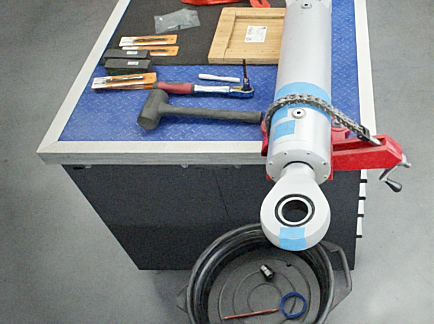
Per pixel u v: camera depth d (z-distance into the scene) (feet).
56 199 7.706
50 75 9.760
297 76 3.946
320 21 4.545
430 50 10.231
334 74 5.206
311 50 4.192
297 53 4.154
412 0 11.535
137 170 4.786
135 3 6.145
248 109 4.851
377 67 9.864
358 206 5.297
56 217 7.478
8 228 7.350
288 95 3.726
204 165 4.716
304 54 4.137
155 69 5.282
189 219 5.532
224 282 4.753
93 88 5.031
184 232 5.772
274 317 4.520
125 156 4.513
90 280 6.772
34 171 8.093
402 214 7.474
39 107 9.134
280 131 3.584
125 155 4.501
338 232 5.757
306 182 3.420
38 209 7.580
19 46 10.416
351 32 5.719
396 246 7.101
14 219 7.458
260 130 4.652
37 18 11.126
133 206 5.316
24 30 10.811
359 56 5.397
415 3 11.447
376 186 7.839
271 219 3.222
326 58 4.276
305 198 3.361
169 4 6.125
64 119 4.759
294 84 3.885
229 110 4.688
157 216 5.482
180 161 4.570
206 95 4.991
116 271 6.861
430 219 7.410
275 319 4.507
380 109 9.039
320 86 3.949
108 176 4.869
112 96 4.994
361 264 6.910
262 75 5.201
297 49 4.193
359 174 4.824
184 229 5.715
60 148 4.503
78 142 4.552
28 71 9.849
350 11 6.016
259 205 5.289
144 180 4.922
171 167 4.744
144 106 4.611
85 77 5.185
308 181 3.421
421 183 7.874
